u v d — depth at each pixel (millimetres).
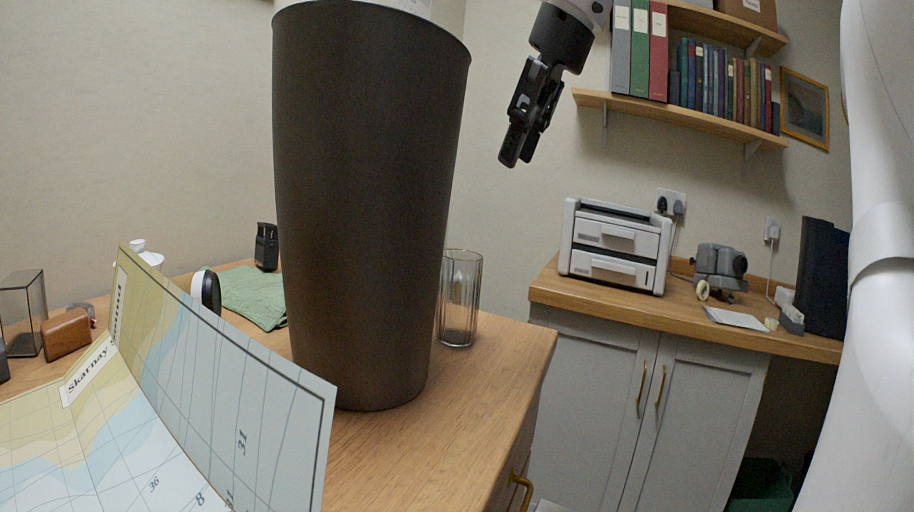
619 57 1279
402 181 324
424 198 350
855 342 74
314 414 162
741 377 861
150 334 231
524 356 528
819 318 796
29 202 242
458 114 387
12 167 194
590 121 1593
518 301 1811
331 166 292
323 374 344
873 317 66
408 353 374
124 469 164
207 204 663
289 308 348
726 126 1154
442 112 348
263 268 685
